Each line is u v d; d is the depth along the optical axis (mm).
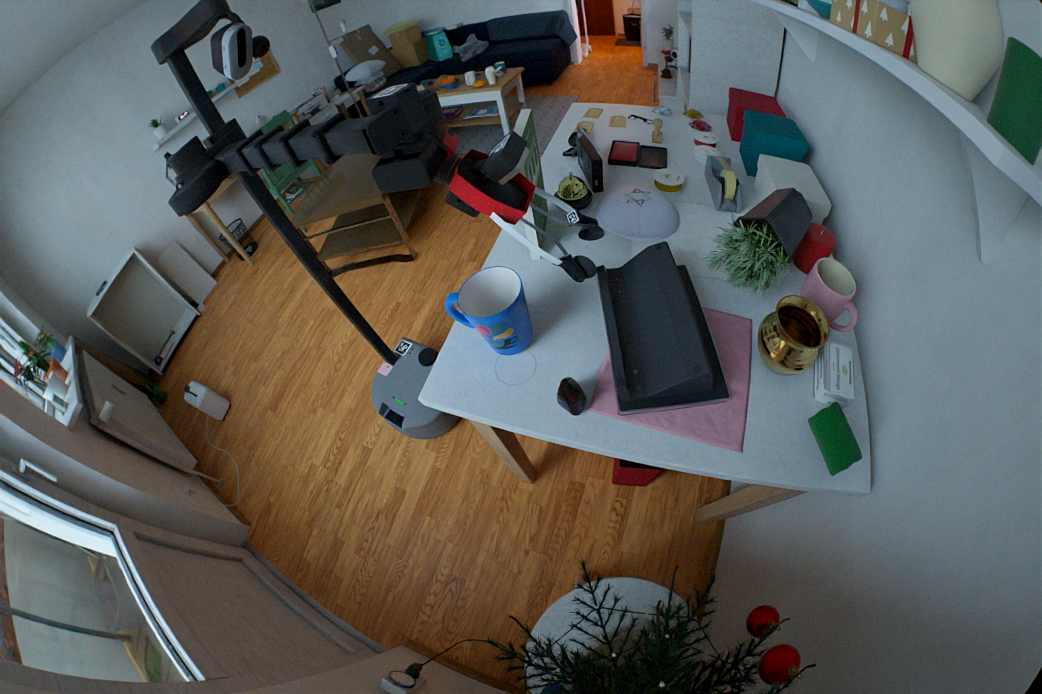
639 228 604
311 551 1082
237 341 1863
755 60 703
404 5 3306
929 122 179
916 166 234
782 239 413
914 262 269
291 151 362
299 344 1707
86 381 876
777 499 497
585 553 953
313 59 2685
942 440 181
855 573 258
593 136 869
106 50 792
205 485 1254
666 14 2617
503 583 944
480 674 761
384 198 1533
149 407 1396
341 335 1671
